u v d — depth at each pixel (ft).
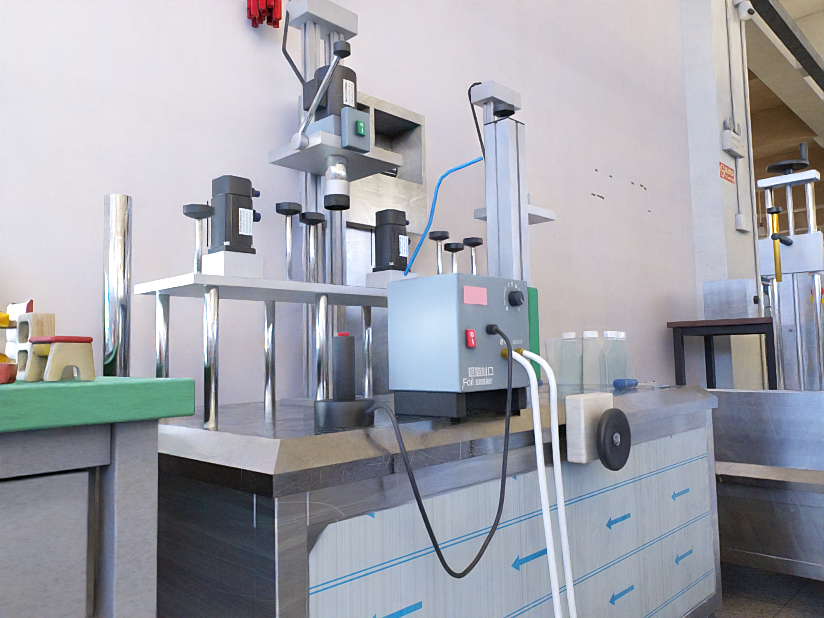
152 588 2.199
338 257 4.770
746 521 6.708
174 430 3.179
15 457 1.963
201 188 4.926
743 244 12.578
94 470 2.253
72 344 2.114
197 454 2.857
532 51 8.511
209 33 5.068
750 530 6.678
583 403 3.804
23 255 4.019
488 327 3.483
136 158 4.578
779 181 7.003
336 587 2.659
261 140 5.349
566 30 9.213
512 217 4.212
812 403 6.418
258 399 5.159
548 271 8.423
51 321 2.348
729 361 11.686
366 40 6.310
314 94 4.111
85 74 4.365
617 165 10.094
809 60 16.435
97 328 4.307
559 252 8.655
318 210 4.665
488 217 4.331
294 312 5.470
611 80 10.148
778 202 36.849
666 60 11.848
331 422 3.025
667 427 5.104
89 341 2.152
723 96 12.319
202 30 5.025
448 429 3.252
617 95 10.266
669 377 10.968
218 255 3.552
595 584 4.156
